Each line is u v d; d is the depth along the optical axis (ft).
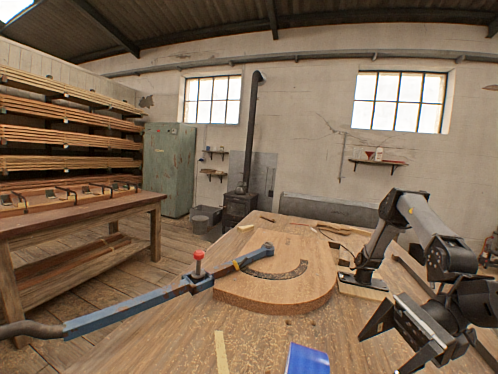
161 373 1.150
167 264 6.695
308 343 1.487
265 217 4.835
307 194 10.269
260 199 11.360
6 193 4.203
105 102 9.906
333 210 8.581
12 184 6.618
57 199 4.692
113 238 6.633
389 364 1.293
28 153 8.202
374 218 8.059
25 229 2.968
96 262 5.274
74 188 5.808
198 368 1.218
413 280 2.475
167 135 10.771
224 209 9.665
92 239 7.795
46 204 3.799
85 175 10.299
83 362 1.117
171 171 10.931
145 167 11.544
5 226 2.805
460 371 1.165
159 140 10.991
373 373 1.228
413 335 0.869
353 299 2.064
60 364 2.885
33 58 7.702
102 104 9.828
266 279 2.133
